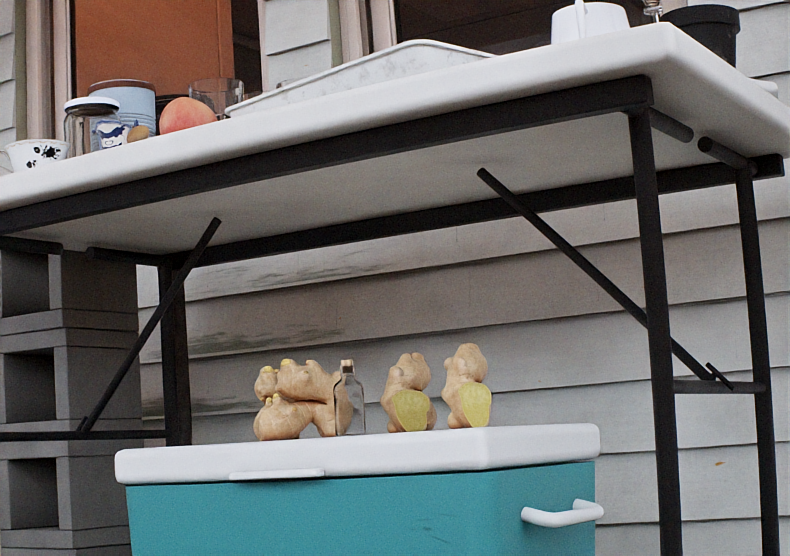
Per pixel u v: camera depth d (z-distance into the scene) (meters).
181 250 2.377
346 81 1.591
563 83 1.373
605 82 1.365
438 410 2.364
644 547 2.110
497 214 2.007
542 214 2.254
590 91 1.375
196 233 2.207
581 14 1.477
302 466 1.693
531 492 1.628
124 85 2.090
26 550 2.357
